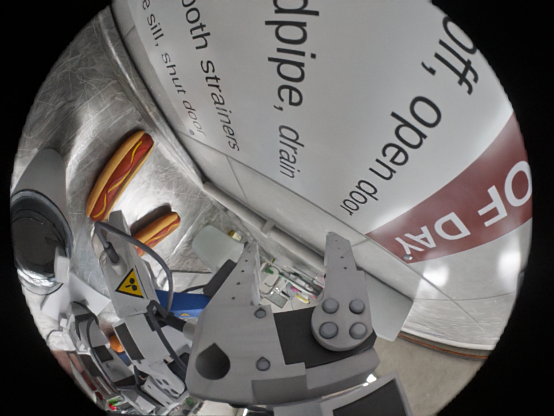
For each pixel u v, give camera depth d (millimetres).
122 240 90
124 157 144
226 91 67
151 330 72
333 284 57
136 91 95
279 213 203
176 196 301
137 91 96
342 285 56
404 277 121
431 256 65
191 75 65
